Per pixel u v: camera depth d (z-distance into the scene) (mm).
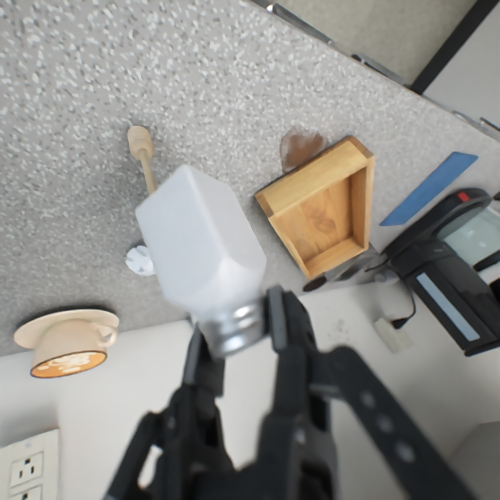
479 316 583
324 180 319
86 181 253
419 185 525
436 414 763
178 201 128
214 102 238
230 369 608
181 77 211
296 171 341
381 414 67
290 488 64
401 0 1086
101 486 408
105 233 316
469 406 837
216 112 246
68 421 441
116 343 547
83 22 166
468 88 1254
